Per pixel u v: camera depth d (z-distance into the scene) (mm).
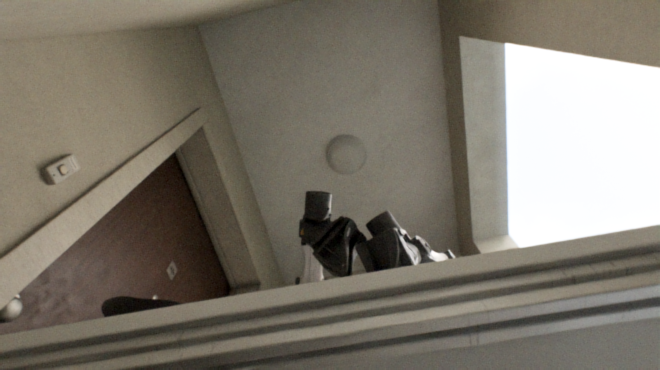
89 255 1047
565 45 896
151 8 767
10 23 551
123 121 1074
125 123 1082
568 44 884
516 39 1125
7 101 715
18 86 746
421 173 2199
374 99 2015
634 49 694
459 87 1752
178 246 1539
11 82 732
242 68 1942
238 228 1845
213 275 1812
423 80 1976
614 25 731
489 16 1278
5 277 629
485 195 1937
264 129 2079
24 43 782
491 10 1254
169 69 1439
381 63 1938
